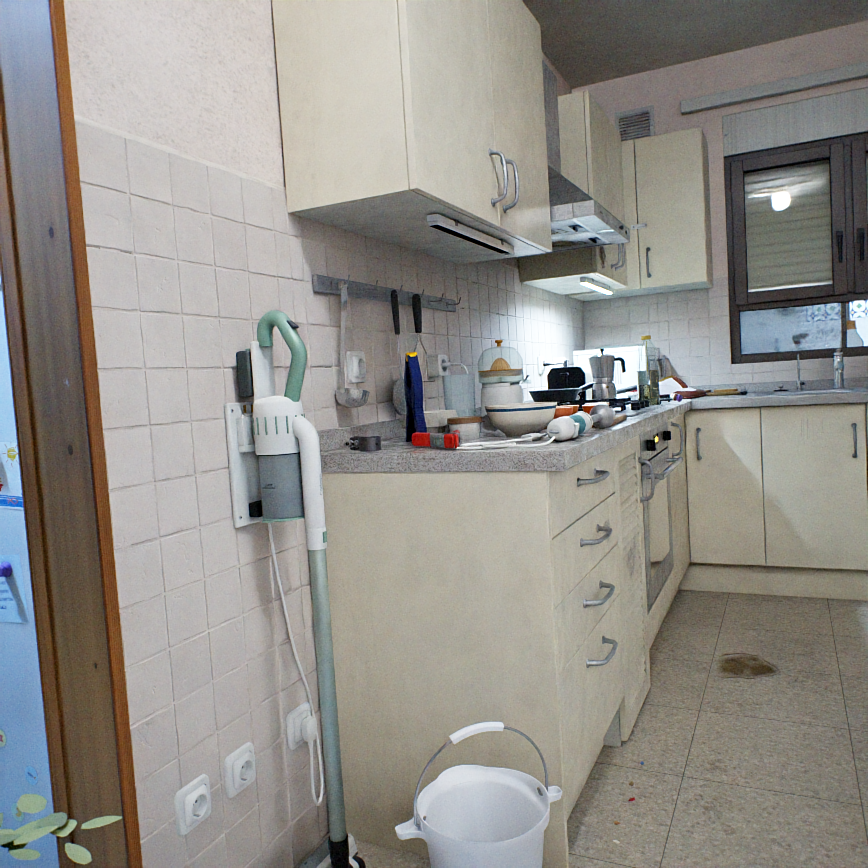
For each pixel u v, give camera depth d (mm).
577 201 2398
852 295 3588
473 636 1552
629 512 2205
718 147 3763
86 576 1211
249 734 1518
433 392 2352
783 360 3740
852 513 3127
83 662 1232
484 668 1548
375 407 2020
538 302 3377
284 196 1677
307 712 1673
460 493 1537
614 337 4059
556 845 1512
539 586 1481
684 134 3514
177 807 1328
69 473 1208
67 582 1232
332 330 1839
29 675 1349
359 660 1679
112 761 1222
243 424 1486
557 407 2113
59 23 1144
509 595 1510
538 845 1333
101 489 1189
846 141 3545
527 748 1521
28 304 1216
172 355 1358
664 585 2738
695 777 1899
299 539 1691
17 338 1228
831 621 2969
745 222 3768
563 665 1527
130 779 1224
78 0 1204
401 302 2142
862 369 3571
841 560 3159
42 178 1177
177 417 1365
